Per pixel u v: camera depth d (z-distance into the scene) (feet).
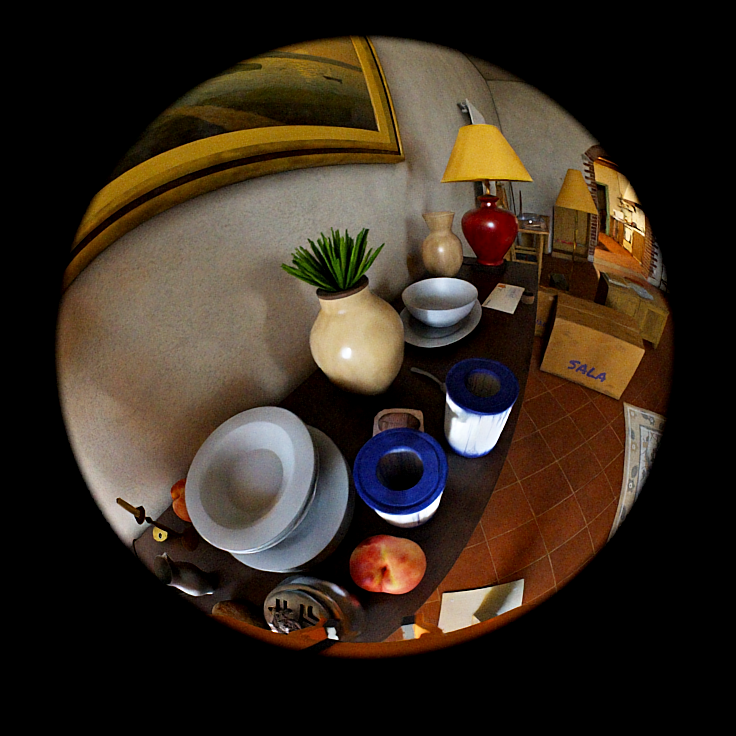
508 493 3.008
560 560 1.523
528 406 4.245
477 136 1.689
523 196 10.381
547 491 2.709
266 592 0.617
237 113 0.766
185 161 0.698
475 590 1.804
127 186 0.485
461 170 1.986
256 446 1.018
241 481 0.867
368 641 0.374
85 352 0.578
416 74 1.838
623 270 7.792
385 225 2.335
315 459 0.809
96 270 0.557
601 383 3.551
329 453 1.103
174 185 0.717
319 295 1.175
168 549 0.713
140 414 0.931
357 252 1.103
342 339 1.167
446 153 3.101
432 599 1.910
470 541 2.578
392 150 1.882
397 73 1.589
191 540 0.806
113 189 0.411
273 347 1.671
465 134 1.783
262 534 0.576
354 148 1.533
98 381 0.671
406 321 2.180
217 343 1.312
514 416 1.173
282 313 1.661
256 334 1.531
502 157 1.669
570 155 6.166
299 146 1.161
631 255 9.426
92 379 0.631
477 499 0.878
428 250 2.584
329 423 1.489
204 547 0.803
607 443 2.688
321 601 0.439
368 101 1.439
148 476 0.954
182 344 1.122
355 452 1.271
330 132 1.317
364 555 0.625
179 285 1.027
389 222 2.376
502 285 2.476
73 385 0.489
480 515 0.808
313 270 1.005
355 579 0.564
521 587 1.486
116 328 0.753
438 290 2.312
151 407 0.996
